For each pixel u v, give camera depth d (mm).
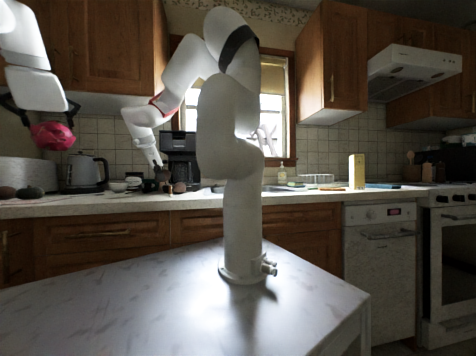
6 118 836
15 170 703
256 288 307
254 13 1261
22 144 907
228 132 263
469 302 849
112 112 1046
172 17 1150
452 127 1527
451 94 1231
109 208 536
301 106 1258
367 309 280
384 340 797
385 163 1509
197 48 414
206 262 402
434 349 861
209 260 412
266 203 639
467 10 1371
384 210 783
